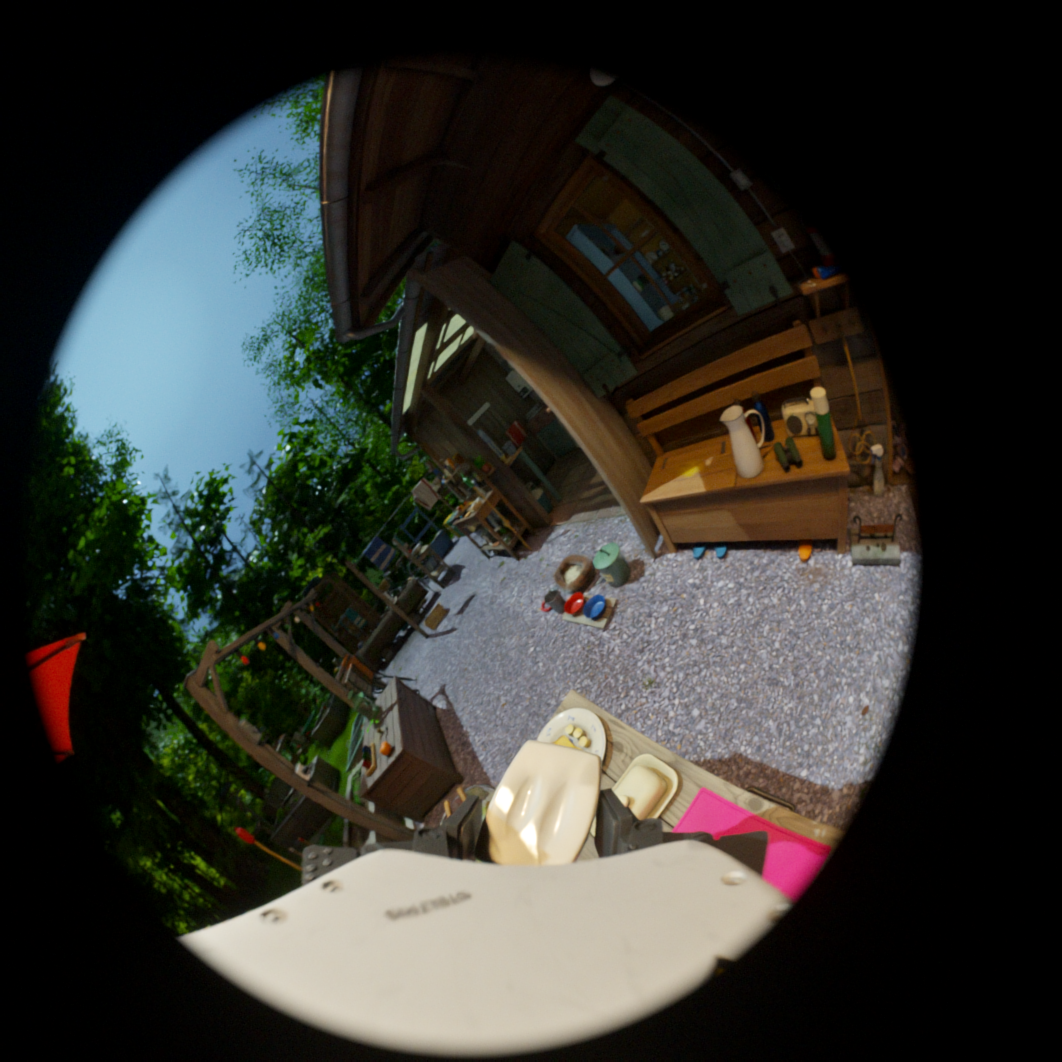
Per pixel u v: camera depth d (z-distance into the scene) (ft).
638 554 5.575
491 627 9.279
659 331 2.942
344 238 1.846
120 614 6.176
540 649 6.453
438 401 9.405
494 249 3.268
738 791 0.477
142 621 8.264
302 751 17.692
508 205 2.279
